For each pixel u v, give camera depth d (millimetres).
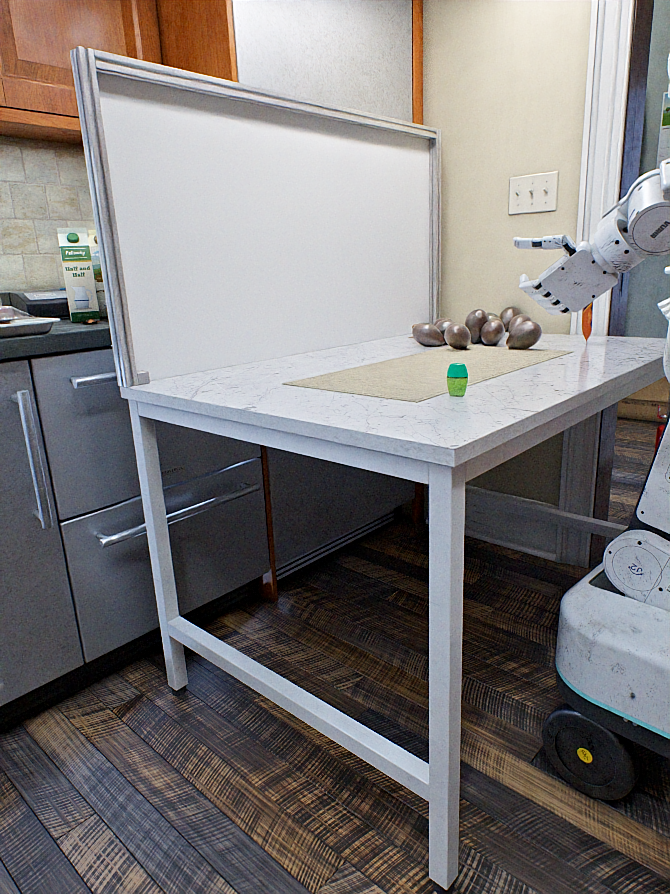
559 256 1922
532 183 1919
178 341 1436
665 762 1202
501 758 1314
